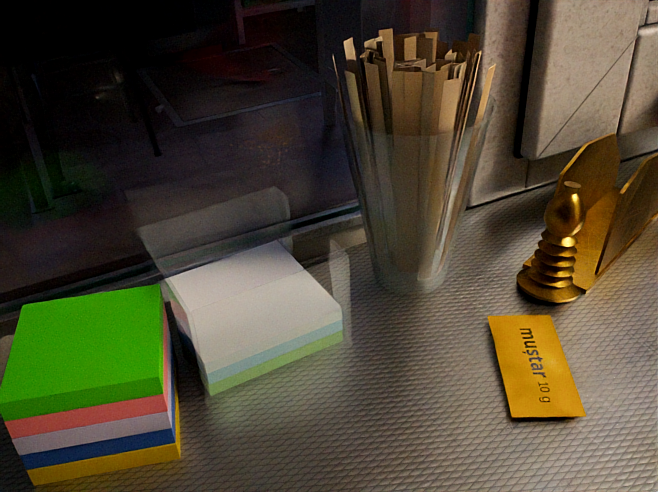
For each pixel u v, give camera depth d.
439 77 0.372
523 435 0.366
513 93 0.512
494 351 0.420
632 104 0.544
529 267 0.474
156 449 0.356
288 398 0.396
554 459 0.352
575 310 0.448
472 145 0.403
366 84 0.398
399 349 0.425
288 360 0.414
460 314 0.450
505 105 0.515
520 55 0.497
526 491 0.337
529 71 0.499
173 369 0.399
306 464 0.357
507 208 0.556
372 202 0.431
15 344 0.353
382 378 0.405
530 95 0.507
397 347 0.427
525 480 0.342
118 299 0.380
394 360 0.417
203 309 0.420
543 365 0.399
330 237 0.518
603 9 0.480
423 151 0.402
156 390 0.334
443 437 0.367
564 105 0.511
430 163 0.409
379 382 0.403
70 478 0.355
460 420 0.376
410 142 0.398
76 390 0.324
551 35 0.473
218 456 0.363
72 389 0.324
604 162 0.528
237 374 0.398
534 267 0.458
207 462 0.361
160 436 0.352
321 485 0.346
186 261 0.474
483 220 0.543
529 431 0.368
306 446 0.366
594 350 0.416
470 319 0.445
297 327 0.404
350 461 0.357
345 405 0.389
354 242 0.532
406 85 0.374
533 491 0.337
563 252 0.446
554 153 0.533
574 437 0.363
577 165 0.486
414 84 0.374
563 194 0.436
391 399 0.391
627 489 0.335
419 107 0.383
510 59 0.495
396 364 0.414
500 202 0.564
